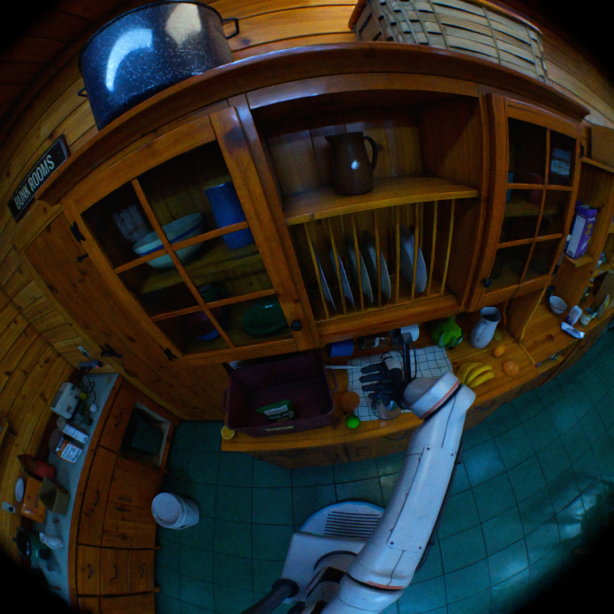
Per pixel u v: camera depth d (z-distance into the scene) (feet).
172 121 0.913
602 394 2.288
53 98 0.859
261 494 4.052
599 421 1.865
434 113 1.329
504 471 2.768
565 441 2.306
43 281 2.508
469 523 2.188
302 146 1.858
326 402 2.997
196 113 0.907
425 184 1.582
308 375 3.316
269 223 1.339
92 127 1.373
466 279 1.806
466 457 3.502
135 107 0.720
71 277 2.547
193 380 4.411
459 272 1.933
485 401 2.280
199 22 0.519
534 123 0.722
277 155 1.907
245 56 1.216
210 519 3.517
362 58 0.691
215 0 0.640
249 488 4.213
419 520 0.461
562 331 2.376
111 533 1.816
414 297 2.280
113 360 3.980
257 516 3.571
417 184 1.613
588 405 2.461
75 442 2.799
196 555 2.591
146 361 3.962
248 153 1.054
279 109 1.174
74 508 1.513
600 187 1.125
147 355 3.826
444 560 1.674
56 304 2.868
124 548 1.778
